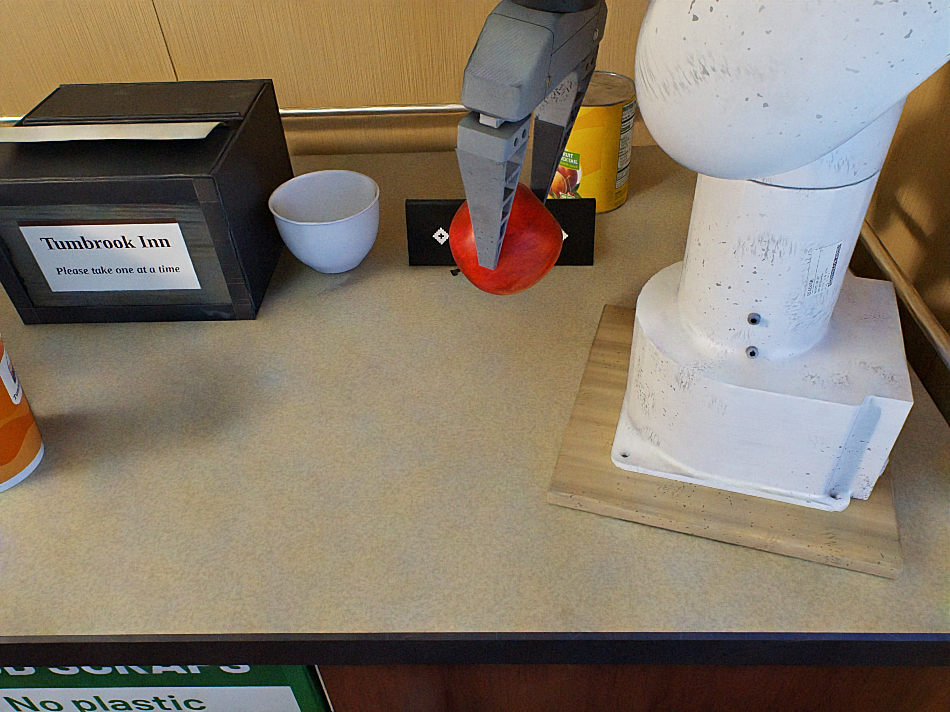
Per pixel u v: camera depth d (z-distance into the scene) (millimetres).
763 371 383
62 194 509
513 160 392
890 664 382
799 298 362
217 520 435
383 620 383
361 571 405
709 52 217
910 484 435
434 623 380
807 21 197
